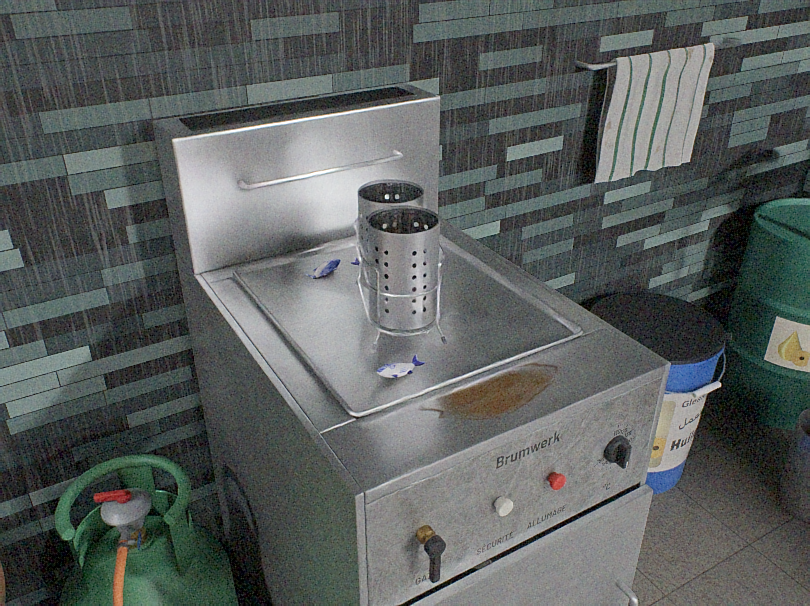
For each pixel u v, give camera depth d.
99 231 1.283
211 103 1.286
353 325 1.115
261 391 1.055
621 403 1.008
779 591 1.744
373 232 0.986
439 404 0.949
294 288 1.215
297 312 1.148
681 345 1.817
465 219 1.705
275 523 1.203
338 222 1.361
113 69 1.182
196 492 1.646
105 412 1.442
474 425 0.913
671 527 1.912
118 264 1.326
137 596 1.230
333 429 0.907
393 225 1.073
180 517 1.231
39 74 1.132
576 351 1.054
